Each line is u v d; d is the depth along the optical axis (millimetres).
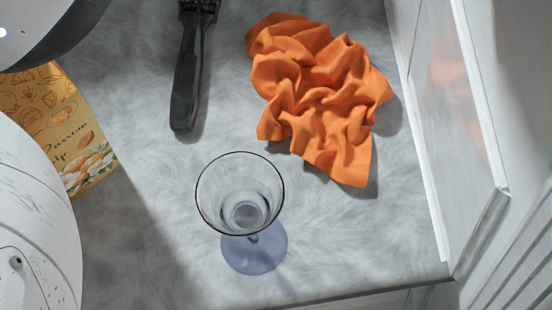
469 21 776
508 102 697
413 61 1020
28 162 384
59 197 388
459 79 804
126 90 1104
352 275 1029
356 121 1063
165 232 1052
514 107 683
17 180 368
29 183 373
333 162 1061
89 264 1046
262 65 1064
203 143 1080
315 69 1078
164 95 1100
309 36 1088
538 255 625
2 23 539
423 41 941
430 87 946
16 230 348
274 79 1073
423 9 912
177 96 1081
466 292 998
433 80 923
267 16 1112
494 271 755
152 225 1055
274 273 1033
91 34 1126
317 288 1027
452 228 958
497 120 739
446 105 880
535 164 654
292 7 1125
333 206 1052
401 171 1060
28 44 549
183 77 1088
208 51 1113
